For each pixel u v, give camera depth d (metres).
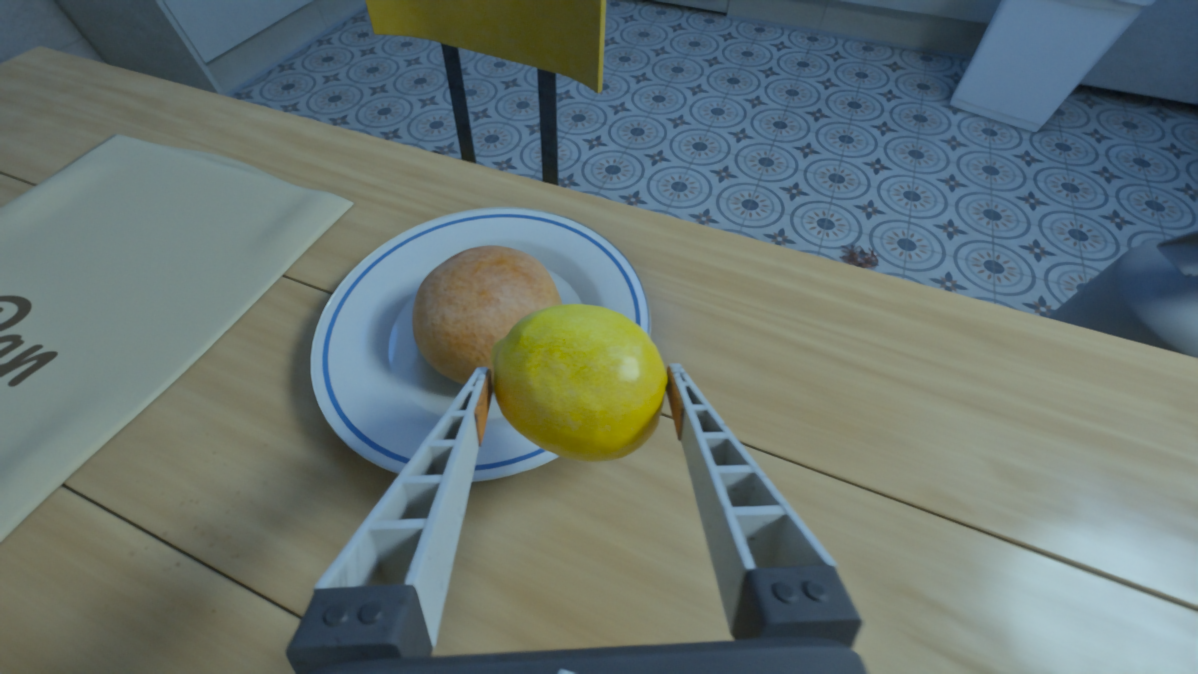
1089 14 1.420
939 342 0.308
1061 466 0.262
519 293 0.262
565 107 1.801
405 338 0.307
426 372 0.293
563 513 0.250
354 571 0.112
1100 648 0.216
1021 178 1.556
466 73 1.942
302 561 0.238
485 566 0.237
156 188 0.395
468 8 0.676
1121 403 0.283
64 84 0.488
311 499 0.255
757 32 2.115
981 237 1.410
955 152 1.634
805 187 1.539
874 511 0.250
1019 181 1.548
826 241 1.406
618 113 1.777
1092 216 1.456
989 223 1.442
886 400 0.285
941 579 0.232
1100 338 0.308
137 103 0.468
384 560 0.122
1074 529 0.244
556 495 0.256
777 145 1.662
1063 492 0.255
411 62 1.993
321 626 0.095
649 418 0.174
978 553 0.238
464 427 0.153
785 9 2.086
